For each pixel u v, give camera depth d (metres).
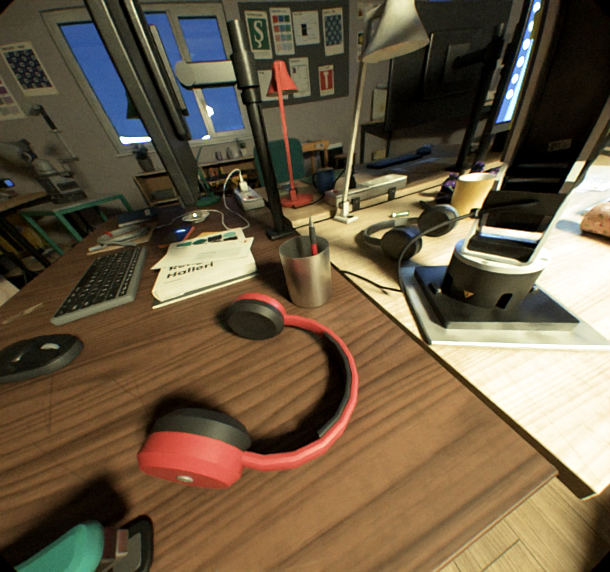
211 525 0.171
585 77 0.186
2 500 0.202
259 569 0.152
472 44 0.830
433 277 0.367
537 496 0.655
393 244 0.446
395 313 0.343
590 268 0.370
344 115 3.587
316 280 0.317
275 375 0.262
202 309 0.388
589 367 0.246
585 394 0.226
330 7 2.885
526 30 0.444
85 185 2.867
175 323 0.367
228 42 2.731
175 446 0.153
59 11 2.183
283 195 1.031
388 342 0.278
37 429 0.253
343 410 0.198
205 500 0.183
